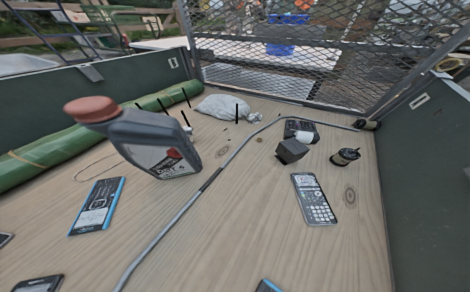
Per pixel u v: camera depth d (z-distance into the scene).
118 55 2.143
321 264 0.319
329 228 0.373
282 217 0.392
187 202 0.408
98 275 0.302
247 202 0.422
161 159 0.354
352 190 0.455
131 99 0.756
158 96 0.747
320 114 0.797
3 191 0.426
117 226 0.372
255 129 0.688
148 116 0.280
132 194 0.437
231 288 0.290
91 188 0.450
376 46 0.532
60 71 0.509
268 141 0.624
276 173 0.500
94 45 1.879
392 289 0.293
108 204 0.400
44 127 0.541
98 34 2.038
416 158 0.399
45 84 0.495
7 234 0.348
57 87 0.521
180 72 0.931
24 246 0.338
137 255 0.328
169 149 0.328
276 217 0.392
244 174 0.495
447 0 0.401
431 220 0.294
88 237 0.353
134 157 0.319
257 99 0.927
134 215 0.392
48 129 0.553
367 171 0.510
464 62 3.653
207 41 1.555
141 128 0.259
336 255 0.332
